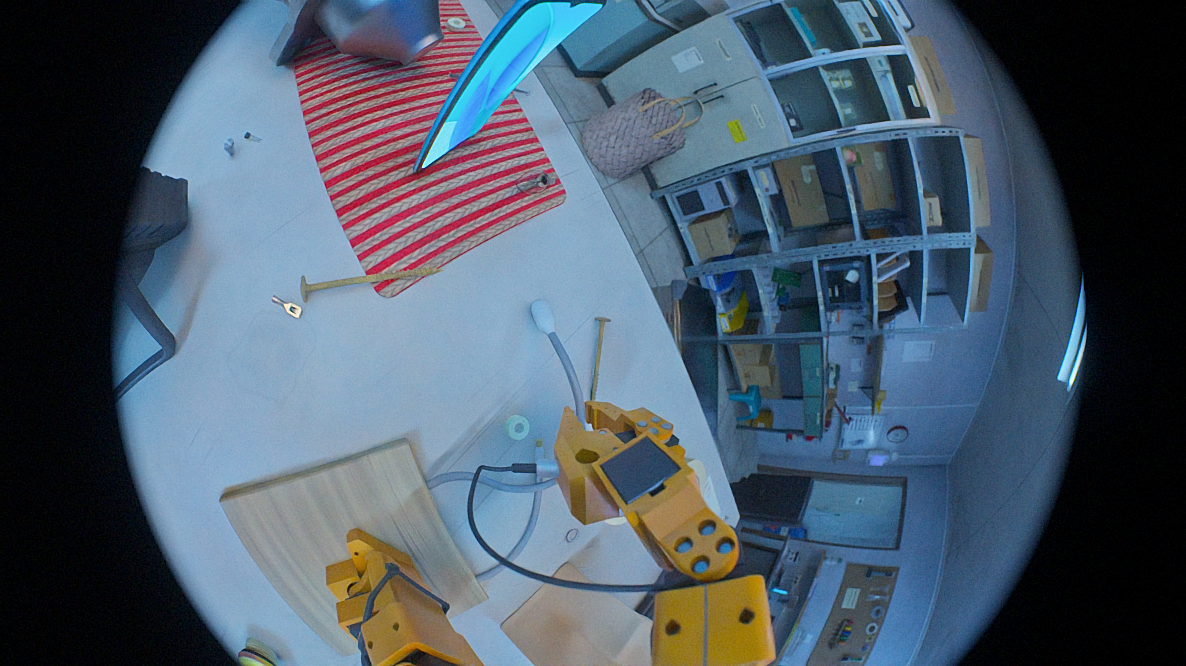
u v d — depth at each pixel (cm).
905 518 150.7
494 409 22.4
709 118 120.0
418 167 16.3
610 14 89.0
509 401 23.4
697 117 121.4
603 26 95.7
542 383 25.7
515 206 23.7
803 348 169.1
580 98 132.7
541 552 24.1
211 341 7.0
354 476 13.3
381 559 10.6
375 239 15.8
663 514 9.0
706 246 177.4
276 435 10.4
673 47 100.7
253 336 9.8
